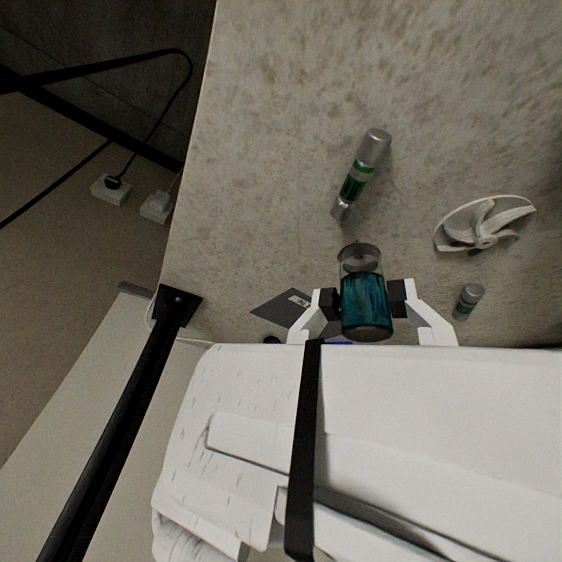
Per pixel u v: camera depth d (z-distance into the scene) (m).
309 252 0.199
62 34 0.702
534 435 0.068
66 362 0.512
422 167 0.130
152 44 0.683
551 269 0.182
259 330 0.360
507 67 0.097
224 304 0.301
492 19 0.088
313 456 0.077
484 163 0.125
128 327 0.526
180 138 0.884
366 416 0.087
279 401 0.106
